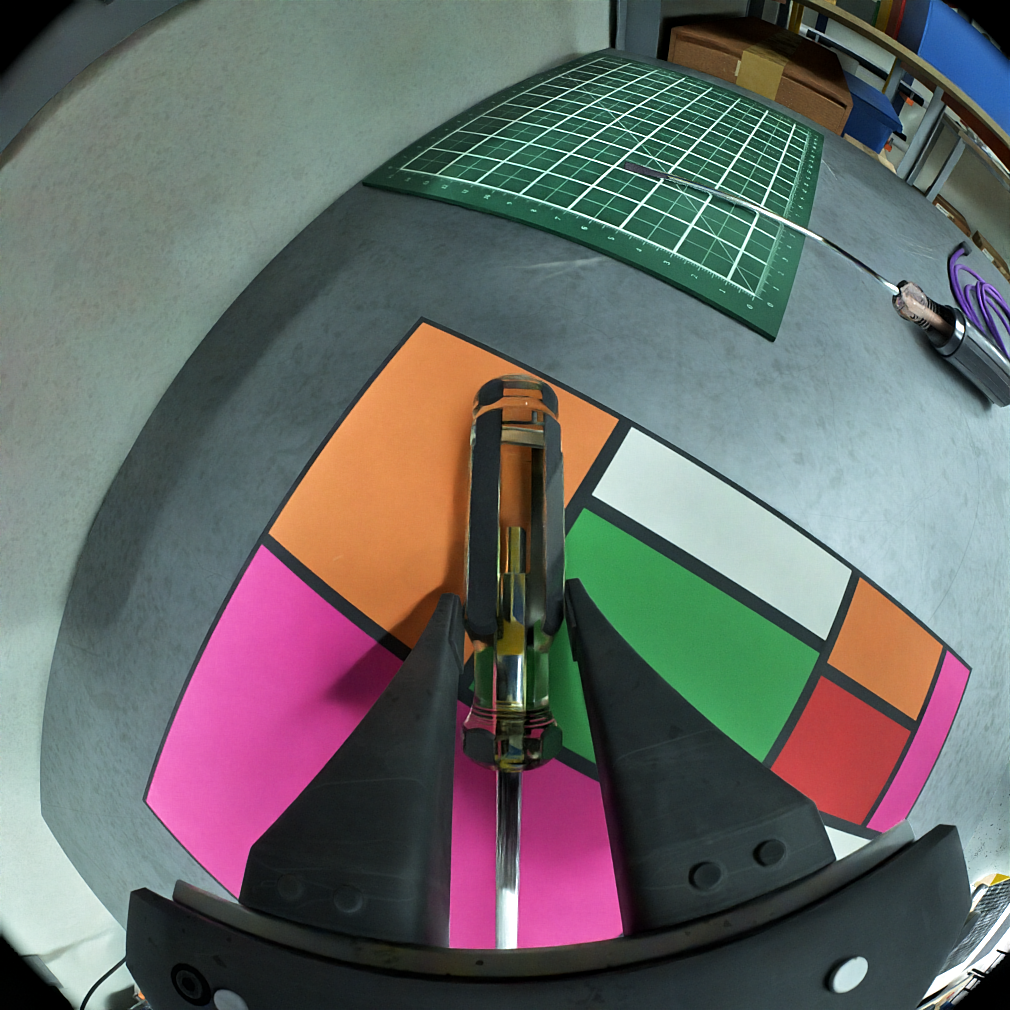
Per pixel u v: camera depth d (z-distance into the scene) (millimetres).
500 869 87
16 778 87
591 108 194
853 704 103
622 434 133
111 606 135
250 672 121
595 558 124
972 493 120
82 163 57
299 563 129
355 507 133
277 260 175
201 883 99
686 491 127
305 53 103
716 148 178
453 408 139
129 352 138
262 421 149
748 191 165
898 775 92
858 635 109
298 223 185
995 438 124
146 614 133
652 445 131
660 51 334
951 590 111
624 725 67
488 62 193
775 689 109
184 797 108
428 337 147
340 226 177
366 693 118
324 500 134
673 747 61
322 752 113
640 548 123
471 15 145
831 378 138
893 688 102
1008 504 115
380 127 180
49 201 54
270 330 162
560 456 114
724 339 145
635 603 120
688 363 143
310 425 147
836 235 161
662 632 117
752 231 156
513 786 94
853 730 101
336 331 157
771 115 198
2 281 52
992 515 115
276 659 122
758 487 130
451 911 96
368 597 125
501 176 173
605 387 142
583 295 153
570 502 128
